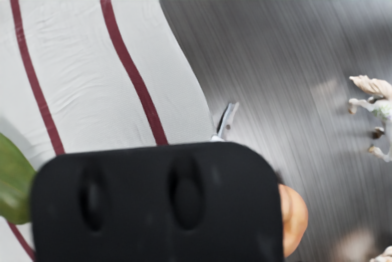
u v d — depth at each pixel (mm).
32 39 243
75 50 251
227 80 273
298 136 287
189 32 265
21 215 206
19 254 254
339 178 299
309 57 284
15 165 210
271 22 275
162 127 267
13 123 246
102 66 256
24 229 254
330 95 290
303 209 223
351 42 290
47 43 246
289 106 284
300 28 280
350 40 290
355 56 292
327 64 287
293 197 230
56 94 251
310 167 292
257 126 280
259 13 273
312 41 283
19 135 248
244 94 276
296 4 278
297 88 284
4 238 251
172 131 268
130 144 264
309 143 290
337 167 297
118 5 252
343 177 299
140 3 255
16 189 200
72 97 254
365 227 311
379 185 310
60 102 252
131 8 254
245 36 273
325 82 288
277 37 277
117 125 262
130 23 256
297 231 220
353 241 310
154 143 267
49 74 249
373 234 315
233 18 270
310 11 281
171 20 262
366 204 308
